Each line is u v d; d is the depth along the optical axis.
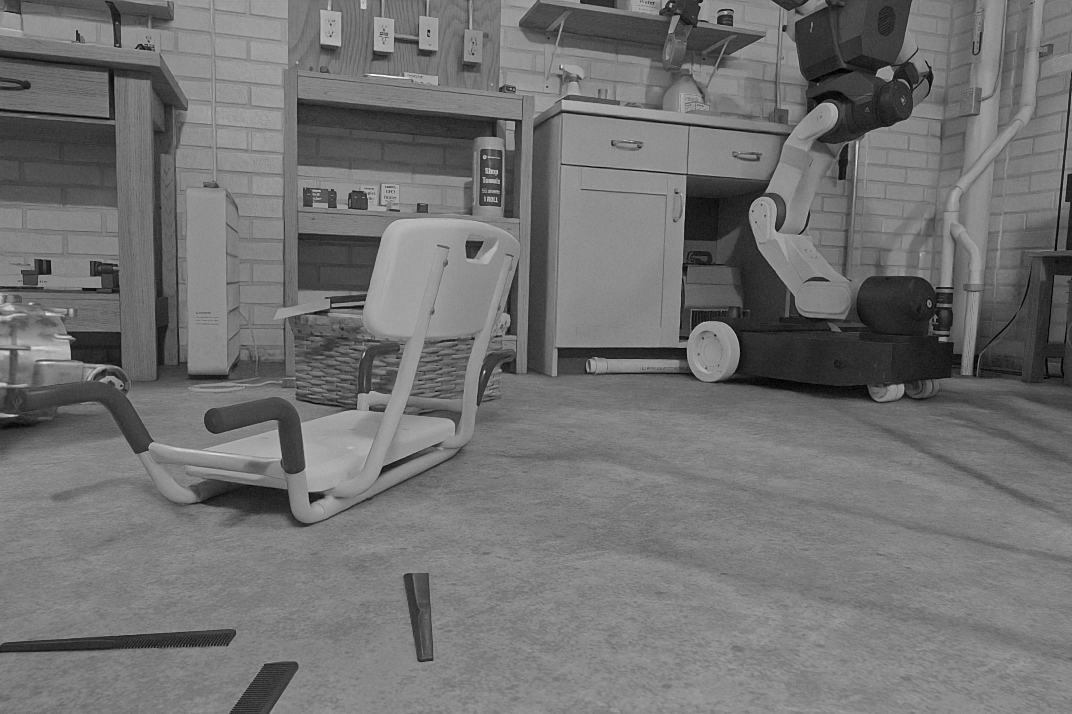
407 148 2.763
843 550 0.886
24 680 0.556
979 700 0.565
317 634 0.641
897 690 0.576
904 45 2.361
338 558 0.816
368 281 2.769
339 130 2.684
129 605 0.687
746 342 2.365
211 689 0.551
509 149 2.882
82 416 1.577
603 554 0.851
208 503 1.000
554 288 2.462
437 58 2.744
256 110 2.594
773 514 1.021
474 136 2.782
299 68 2.603
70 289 2.476
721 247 3.152
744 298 2.993
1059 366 2.974
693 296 2.772
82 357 2.507
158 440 1.370
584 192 2.447
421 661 0.598
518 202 2.493
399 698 0.546
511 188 2.899
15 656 0.591
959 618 0.708
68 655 0.594
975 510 1.067
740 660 0.616
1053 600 0.756
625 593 0.744
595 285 2.492
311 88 2.240
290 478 0.858
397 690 0.557
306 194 2.332
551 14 2.708
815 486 1.174
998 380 2.736
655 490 1.125
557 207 2.436
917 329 2.089
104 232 2.493
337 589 0.735
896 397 2.091
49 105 1.960
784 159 2.427
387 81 2.303
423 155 2.784
